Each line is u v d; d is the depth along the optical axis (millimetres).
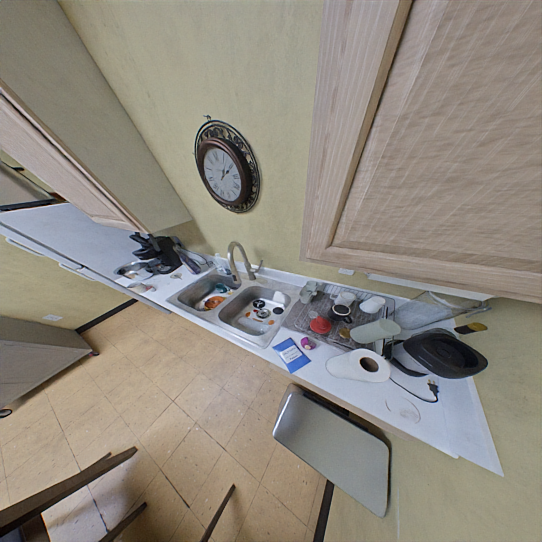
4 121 432
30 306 1390
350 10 112
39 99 390
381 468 494
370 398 468
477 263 222
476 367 359
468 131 132
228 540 706
